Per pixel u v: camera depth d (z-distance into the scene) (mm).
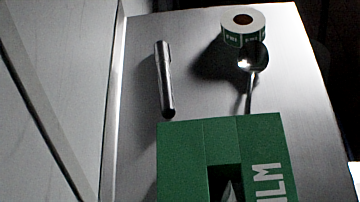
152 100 555
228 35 580
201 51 593
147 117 541
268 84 550
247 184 397
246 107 517
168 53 597
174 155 421
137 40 620
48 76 321
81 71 413
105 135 482
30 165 280
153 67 586
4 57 243
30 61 278
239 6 640
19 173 261
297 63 565
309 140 500
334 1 2843
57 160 333
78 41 405
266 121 430
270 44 588
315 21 2733
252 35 570
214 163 412
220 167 413
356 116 2298
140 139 525
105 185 464
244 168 406
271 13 625
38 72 300
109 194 478
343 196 460
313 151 492
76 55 398
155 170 501
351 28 2676
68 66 372
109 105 511
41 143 302
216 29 615
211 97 547
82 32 420
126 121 542
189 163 415
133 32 631
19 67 260
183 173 410
